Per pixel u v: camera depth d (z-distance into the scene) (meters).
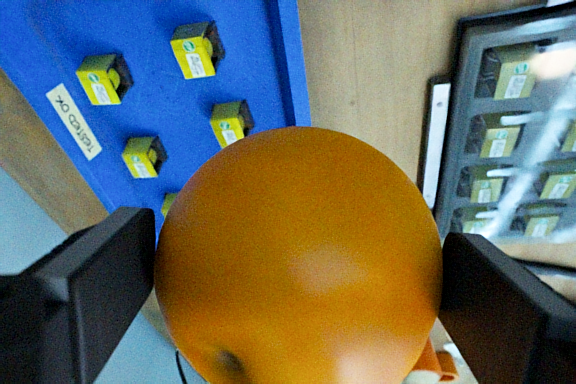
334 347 0.071
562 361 0.060
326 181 0.077
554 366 0.061
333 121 0.393
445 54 0.334
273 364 0.073
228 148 0.094
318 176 0.077
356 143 0.089
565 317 0.062
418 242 0.080
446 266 0.096
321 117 0.390
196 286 0.076
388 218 0.077
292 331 0.070
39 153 0.459
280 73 0.351
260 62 0.350
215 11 0.320
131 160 0.402
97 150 0.428
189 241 0.079
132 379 0.753
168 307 0.083
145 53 0.353
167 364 0.886
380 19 0.317
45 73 0.361
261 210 0.074
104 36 0.344
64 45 0.354
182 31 0.312
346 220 0.073
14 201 0.523
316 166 0.079
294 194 0.075
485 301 0.078
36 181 0.496
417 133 0.396
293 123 0.370
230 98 0.380
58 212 0.540
